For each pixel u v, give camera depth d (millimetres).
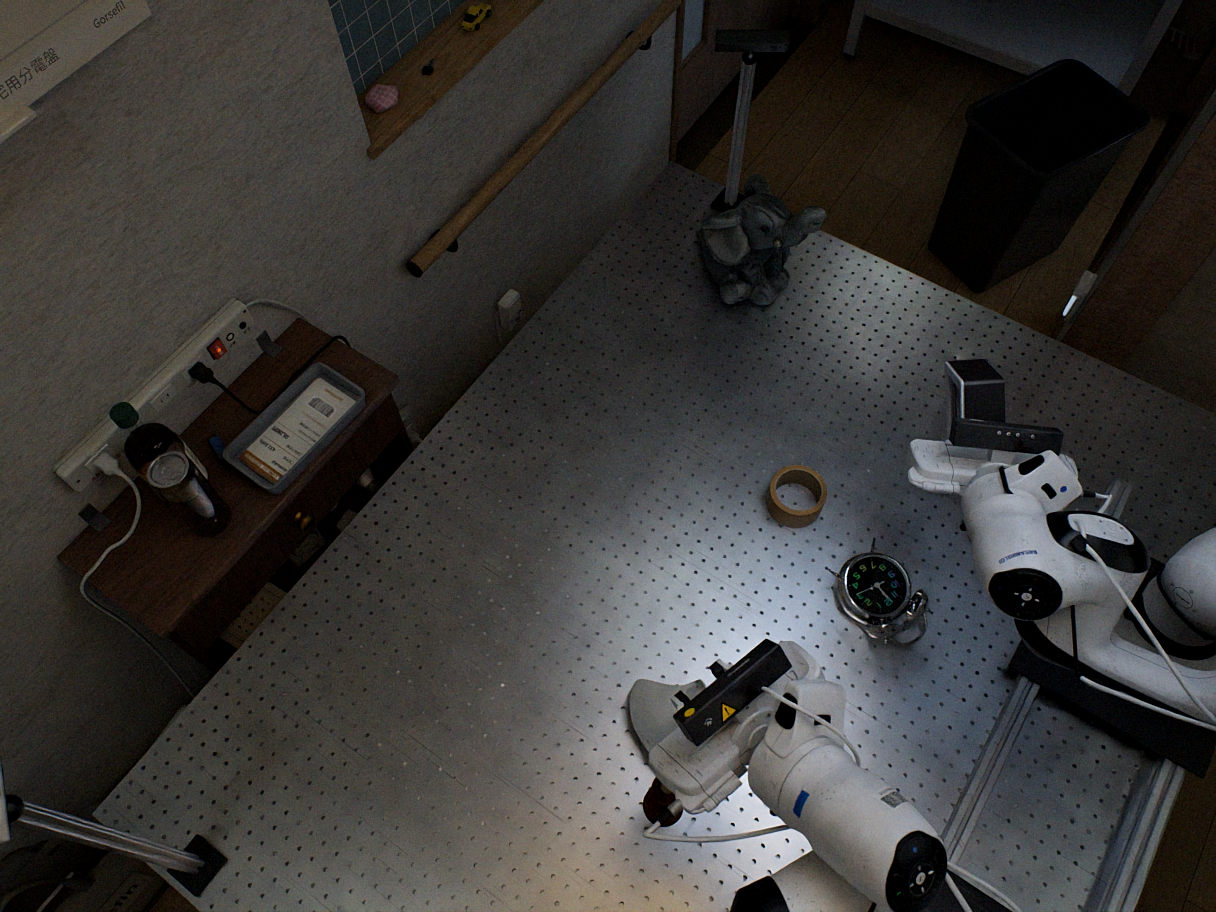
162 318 1455
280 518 1584
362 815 1409
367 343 1964
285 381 1657
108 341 1388
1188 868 2028
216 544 1507
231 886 1366
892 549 1596
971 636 1520
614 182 2608
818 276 1884
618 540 1616
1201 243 1838
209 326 1529
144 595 1468
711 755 944
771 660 937
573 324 1840
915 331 1813
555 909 1341
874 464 1675
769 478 1667
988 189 2520
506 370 1792
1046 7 3054
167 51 1239
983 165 2492
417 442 2365
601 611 1555
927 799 1401
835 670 1498
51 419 1369
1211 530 1179
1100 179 2577
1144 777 1409
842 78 3253
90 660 1704
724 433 1713
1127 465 1663
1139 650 1076
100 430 1437
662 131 2716
